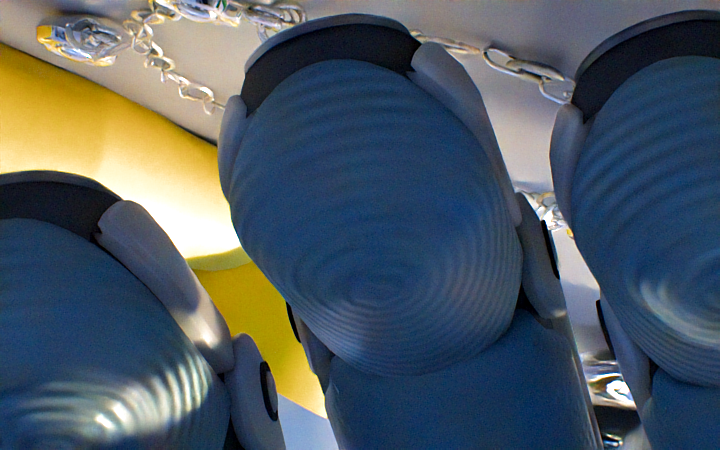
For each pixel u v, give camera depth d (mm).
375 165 71
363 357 85
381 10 119
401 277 73
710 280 70
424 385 87
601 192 70
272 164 72
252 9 122
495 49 120
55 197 71
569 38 112
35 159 179
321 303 76
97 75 183
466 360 87
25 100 178
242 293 207
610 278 73
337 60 73
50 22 152
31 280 68
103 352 69
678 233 69
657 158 68
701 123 68
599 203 70
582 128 73
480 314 82
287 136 72
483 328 84
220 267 207
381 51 73
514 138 150
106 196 73
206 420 80
